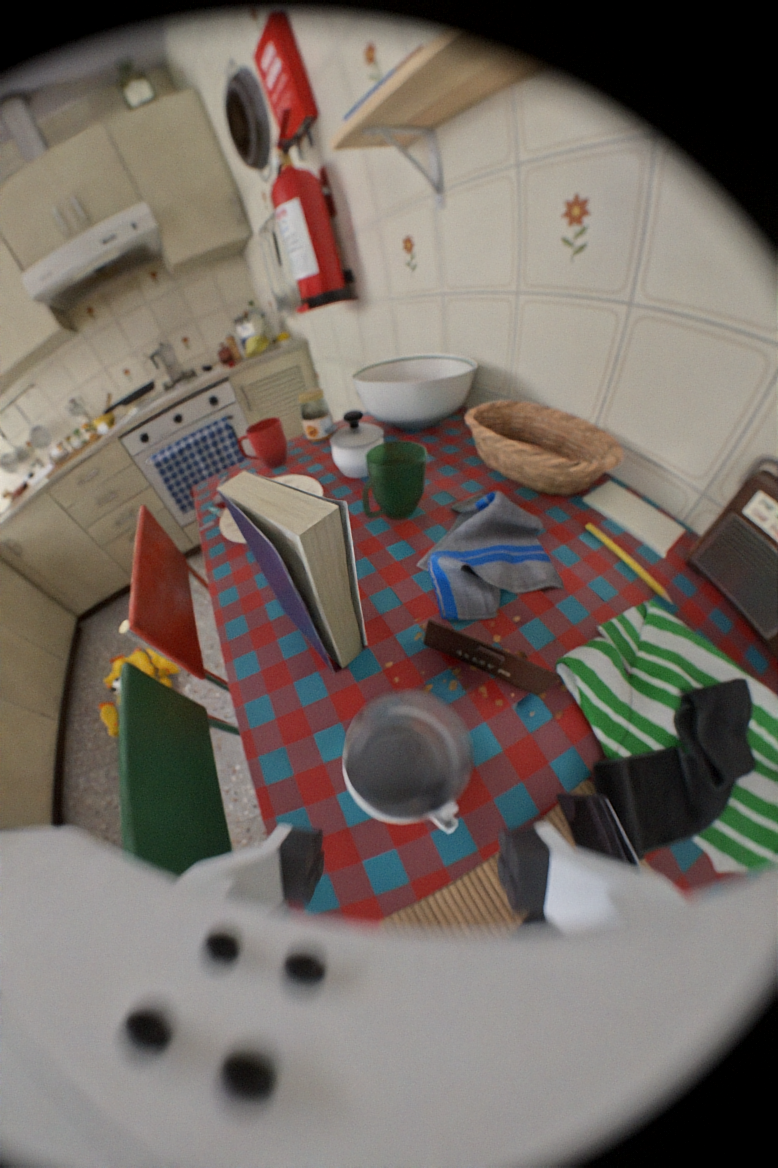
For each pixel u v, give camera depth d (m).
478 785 0.190
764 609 0.103
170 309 1.074
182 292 1.023
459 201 0.202
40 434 1.286
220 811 0.346
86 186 0.392
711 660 0.128
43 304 0.689
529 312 0.267
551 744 0.183
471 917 0.137
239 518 0.205
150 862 0.199
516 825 0.163
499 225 0.193
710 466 0.152
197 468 1.294
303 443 0.617
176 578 0.577
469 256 0.273
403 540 0.355
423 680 0.254
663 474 0.219
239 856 0.066
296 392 1.198
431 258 0.333
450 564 0.271
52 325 0.771
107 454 1.138
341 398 1.076
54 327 0.782
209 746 0.407
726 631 0.140
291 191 0.330
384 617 0.304
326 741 0.253
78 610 1.742
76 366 1.120
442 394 0.396
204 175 0.487
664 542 0.210
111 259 0.649
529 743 0.191
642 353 0.163
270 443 0.525
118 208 0.506
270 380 1.124
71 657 1.651
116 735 1.195
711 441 0.138
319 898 0.180
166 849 0.225
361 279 0.527
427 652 0.267
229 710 1.136
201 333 1.223
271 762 0.257
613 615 0.210
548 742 0.184
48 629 1.471
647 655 0.171
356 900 0.172
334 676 0.286
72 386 1.190
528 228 0.166
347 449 0.416
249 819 0.876
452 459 0.423
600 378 0.237
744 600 0.124
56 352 1.020
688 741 0.111
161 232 0.638
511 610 0.257
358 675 0.278
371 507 0.411
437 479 0.404
